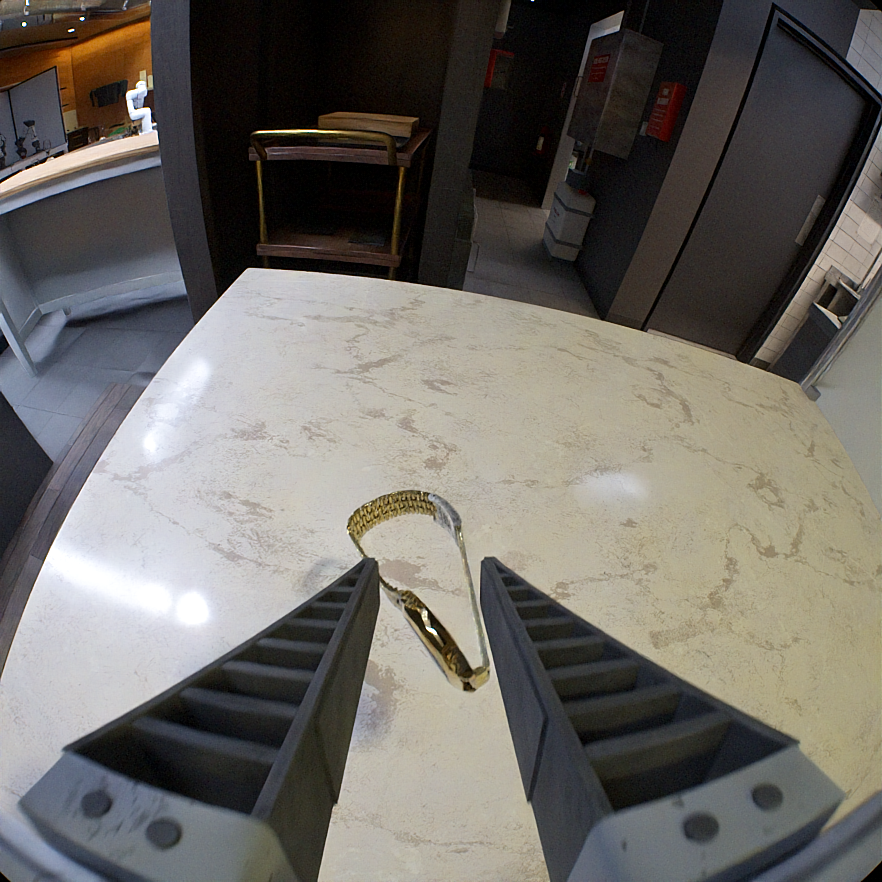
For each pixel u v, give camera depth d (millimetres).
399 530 357
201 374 451
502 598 98
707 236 1745
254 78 912
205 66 665
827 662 285
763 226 1607
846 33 552
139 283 1513
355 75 1275
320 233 1230
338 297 602
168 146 703
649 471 450
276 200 1315
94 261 1325
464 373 517
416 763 228
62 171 799
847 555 396
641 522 398
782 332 2006
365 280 649
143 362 1464
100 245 1288
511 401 494
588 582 345
